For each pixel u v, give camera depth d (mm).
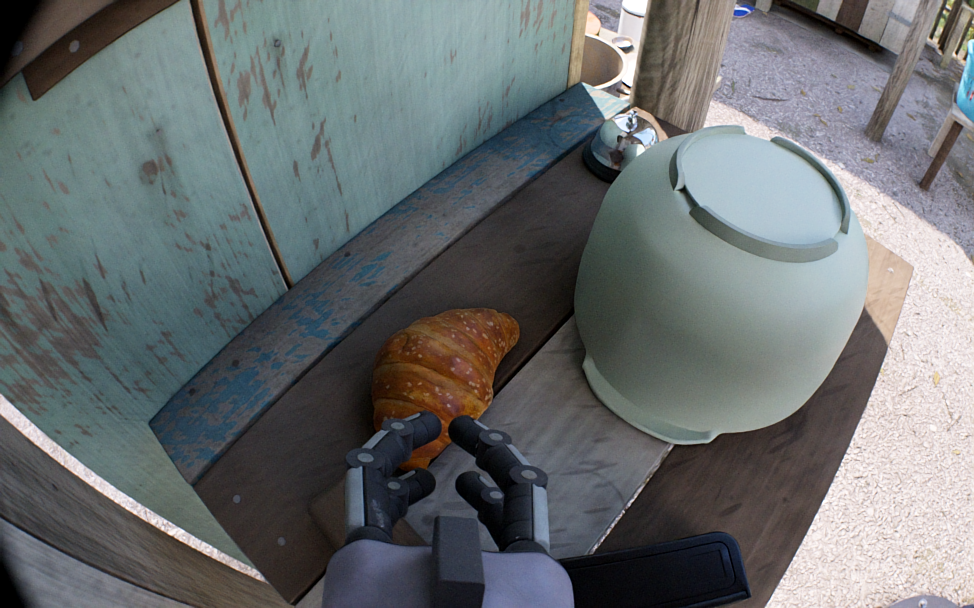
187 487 438
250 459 359
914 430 1359
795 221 340
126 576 253
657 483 384
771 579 346
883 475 1282
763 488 386
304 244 441
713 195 344
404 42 404
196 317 370
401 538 311
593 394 421
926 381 1463
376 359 382
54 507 216
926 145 2250
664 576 297
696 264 330
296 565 321
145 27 211
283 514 340
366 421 390
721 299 326
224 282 381
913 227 1865
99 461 322
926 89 2657
